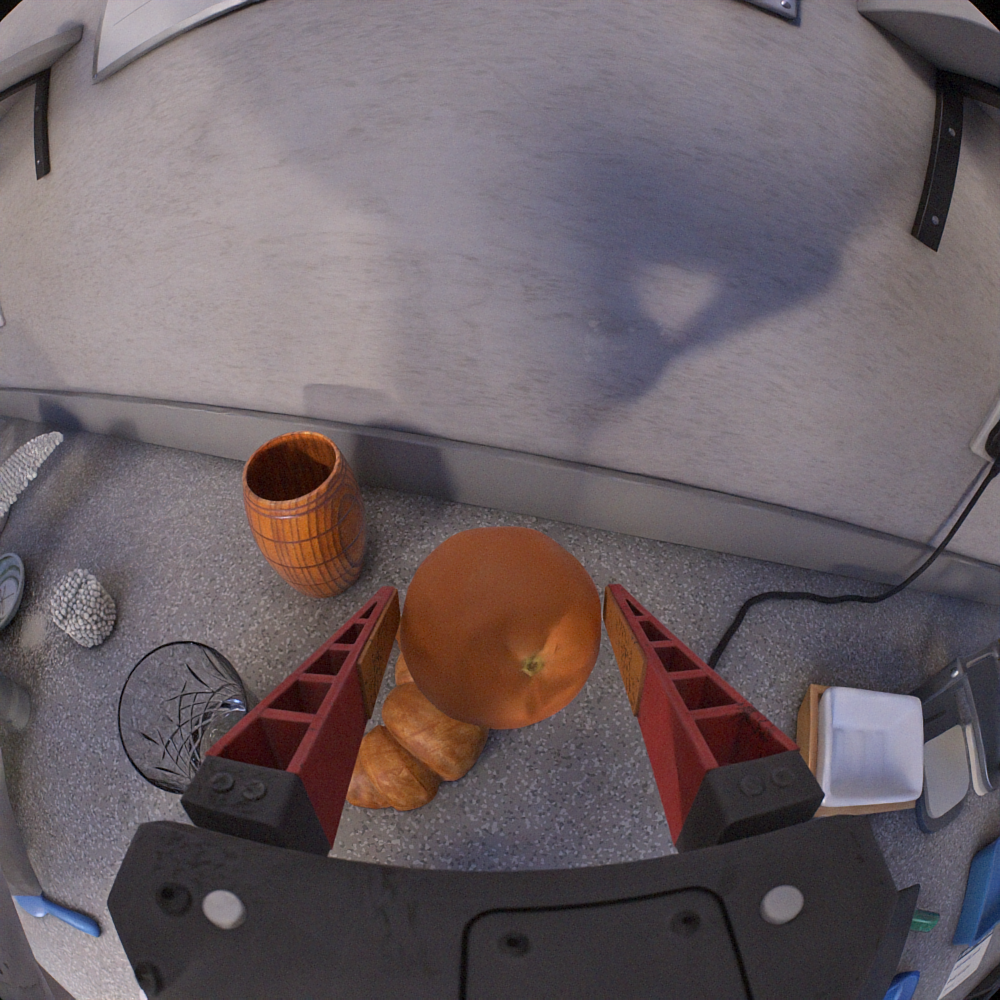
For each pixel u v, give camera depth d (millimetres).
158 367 360
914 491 291
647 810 250
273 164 216
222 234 256
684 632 335
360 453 381
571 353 291
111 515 368
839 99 120
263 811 57
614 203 213
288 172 220
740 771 64
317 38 148
